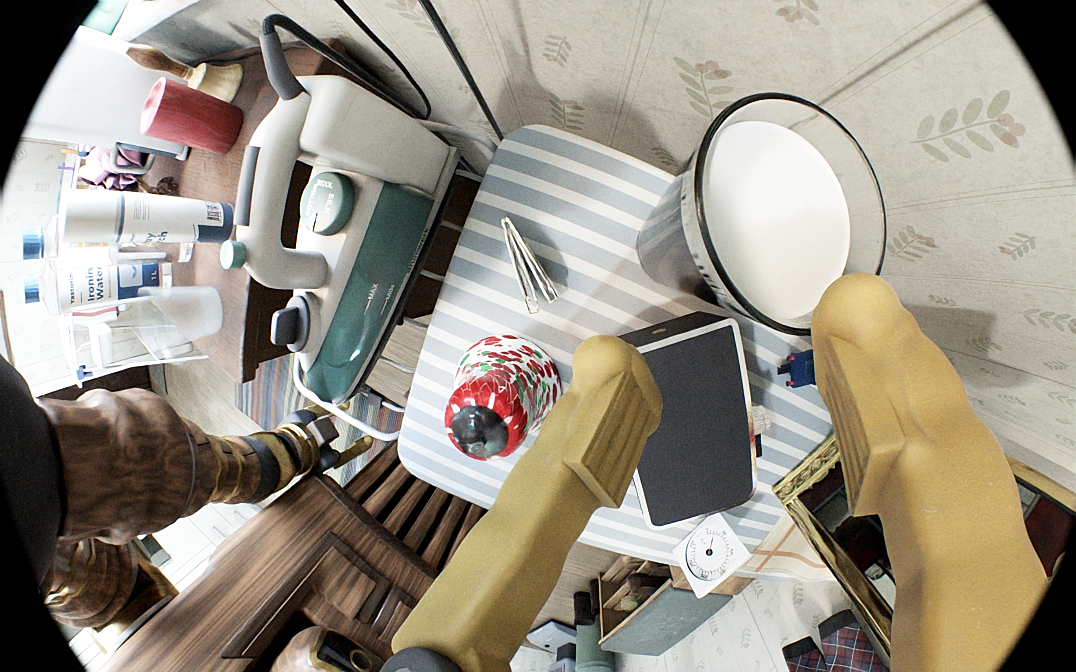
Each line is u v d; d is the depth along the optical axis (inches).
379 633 8.42
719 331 6.89
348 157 5.50
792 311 3.99
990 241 3.42
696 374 7.16
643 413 3.14
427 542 15.53
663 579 40.93
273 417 53.44
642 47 6.39
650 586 39.15
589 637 48.05
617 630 36.01
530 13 6.26
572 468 2.47
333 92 4.38
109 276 6.72
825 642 14.67
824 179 3.48
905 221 6.22
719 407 7.24
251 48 7.84
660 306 9.12
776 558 10.80
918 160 3.94
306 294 7.36
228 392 54.62
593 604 47.75
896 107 3.26
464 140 20.94
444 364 10.18
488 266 9.37
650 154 13.16
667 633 33.95
